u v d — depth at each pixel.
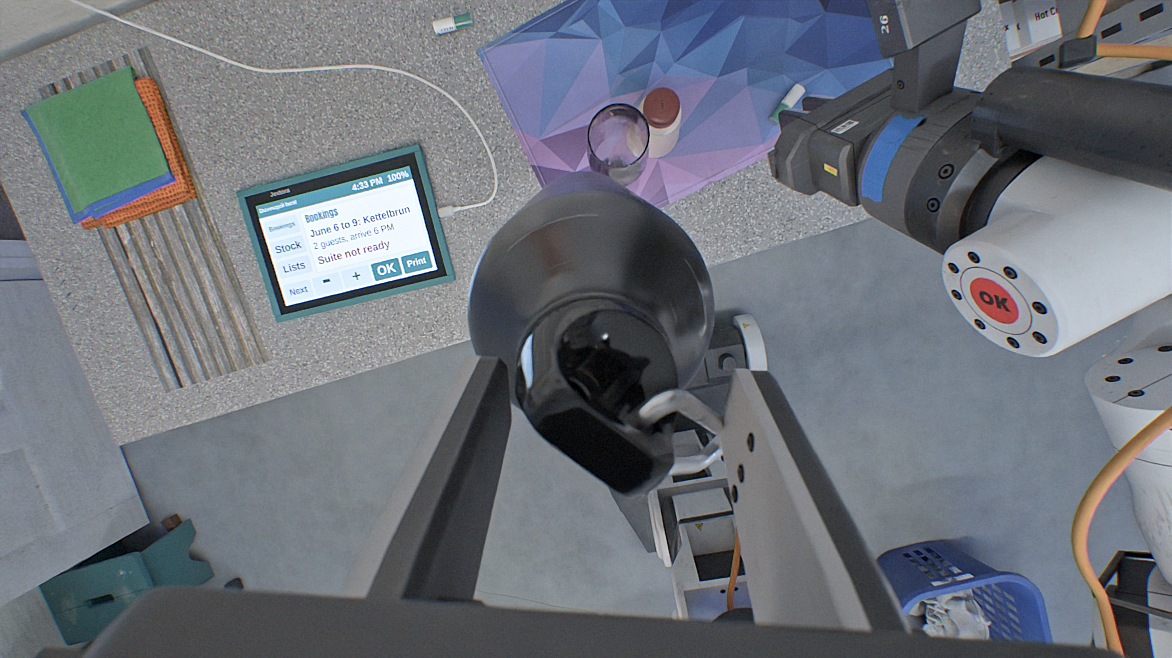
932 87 0.276
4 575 1.330
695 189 0.608
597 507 1.633
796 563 0.068
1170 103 0.178
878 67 0.577
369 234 0.633
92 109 0.625
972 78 0.575
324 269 0.643
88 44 0.631
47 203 0.663
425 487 0.071
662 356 0.099
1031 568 1.573
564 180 0.208
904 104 0.290
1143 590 0.286
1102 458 1.512
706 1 0.578
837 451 1.559
